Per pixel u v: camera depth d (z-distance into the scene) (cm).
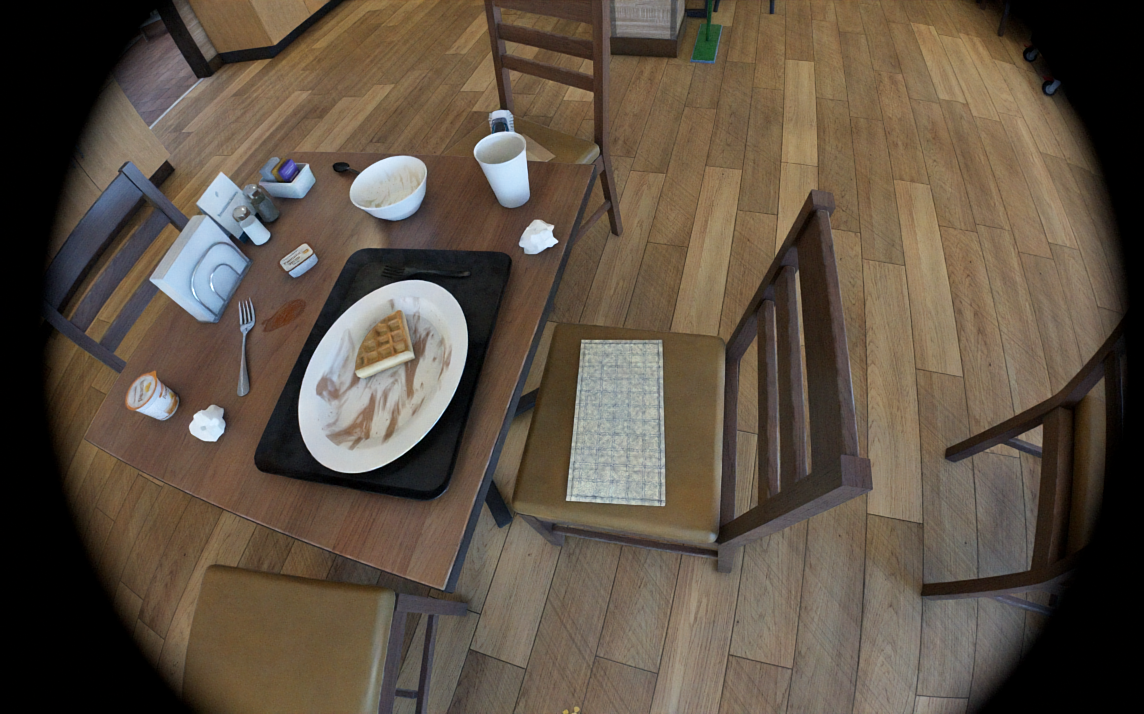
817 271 61.4
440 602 102.1
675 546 103.3
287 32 316.5
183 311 82.6
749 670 104.3
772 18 266.8
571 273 174.6
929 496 119.8
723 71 237.6
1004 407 129.6
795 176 190.0
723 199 186.8
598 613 114.9
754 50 247.0
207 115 286.3
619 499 84.6
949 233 166.6
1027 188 175.4
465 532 56.8
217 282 80.2
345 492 60.8
